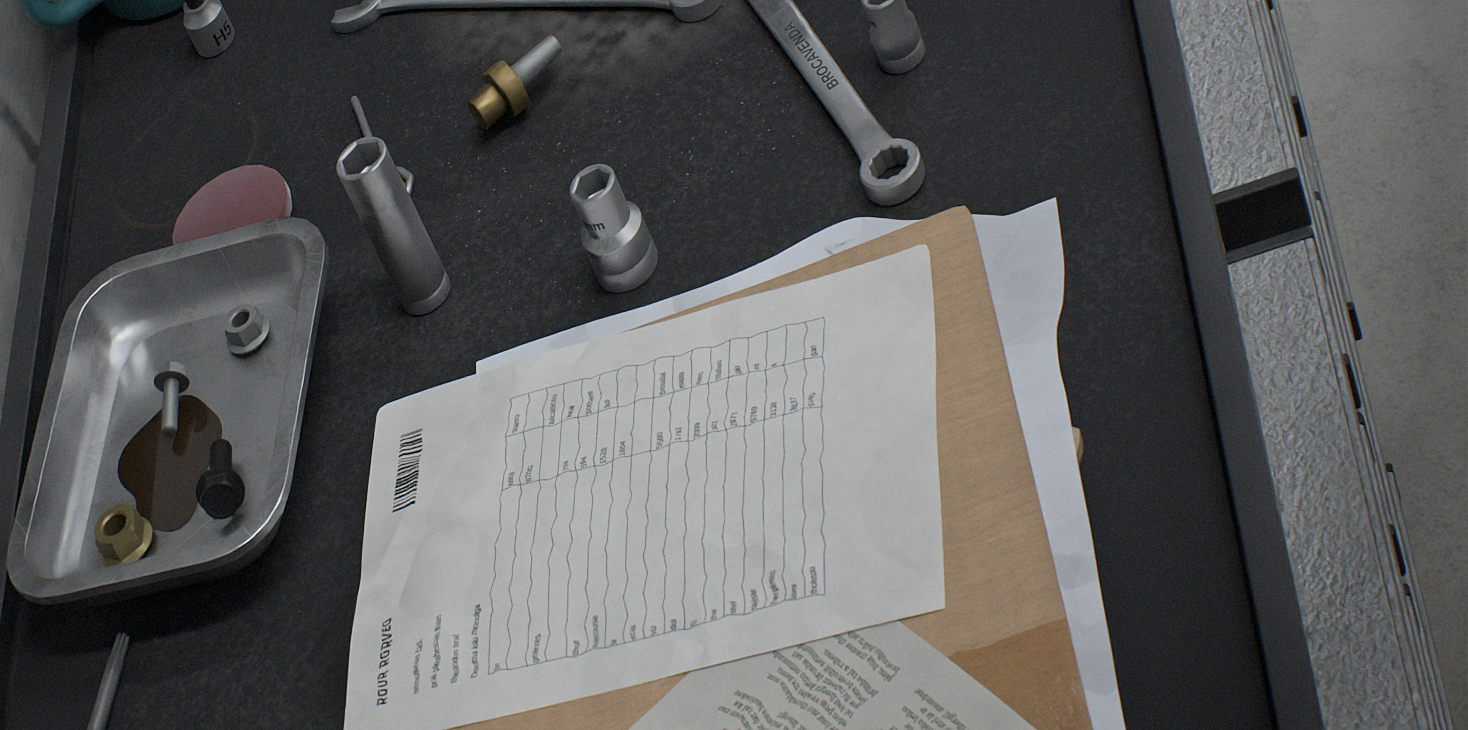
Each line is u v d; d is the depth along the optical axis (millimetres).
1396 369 2299
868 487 1086
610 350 1182
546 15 1336
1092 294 1116
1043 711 999
